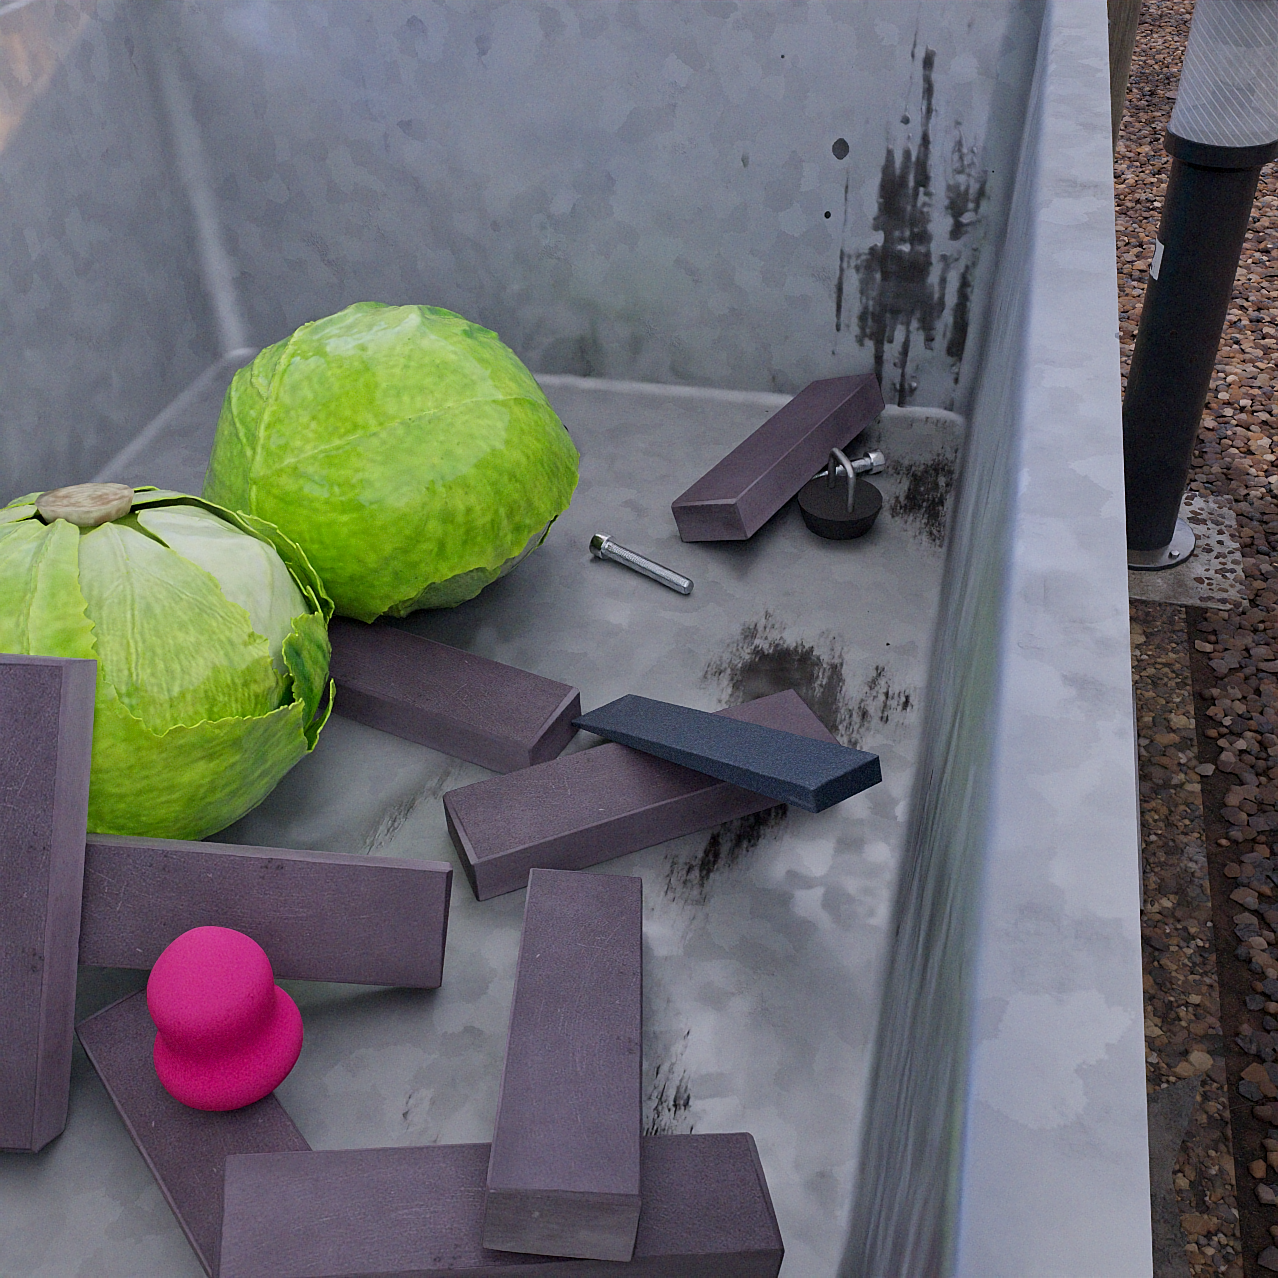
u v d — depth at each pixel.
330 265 0.818
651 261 0.767
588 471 0.743
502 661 0.618
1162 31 3.542
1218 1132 1.116
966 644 0.350
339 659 0.589
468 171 0.764
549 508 0.593
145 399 0.787
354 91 0.755
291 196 0.800
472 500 0.561
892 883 0.506
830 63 0.685
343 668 0.584
